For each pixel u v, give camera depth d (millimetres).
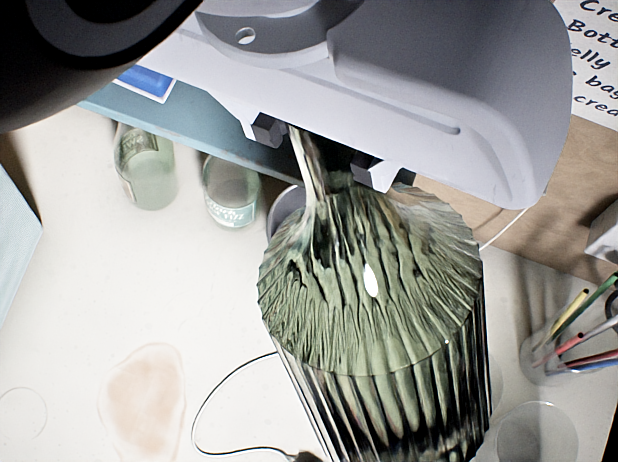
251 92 358
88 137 1020
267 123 406
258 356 966
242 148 708
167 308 973
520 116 285
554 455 958
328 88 328
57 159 1010
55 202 997
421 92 283
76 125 1023
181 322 970
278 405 953
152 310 972
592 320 1002
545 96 295
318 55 306
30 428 928
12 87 155
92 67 162
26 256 959
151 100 714
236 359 964
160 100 708
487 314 995
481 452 954
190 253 991
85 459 924
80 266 979
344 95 326
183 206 1005
